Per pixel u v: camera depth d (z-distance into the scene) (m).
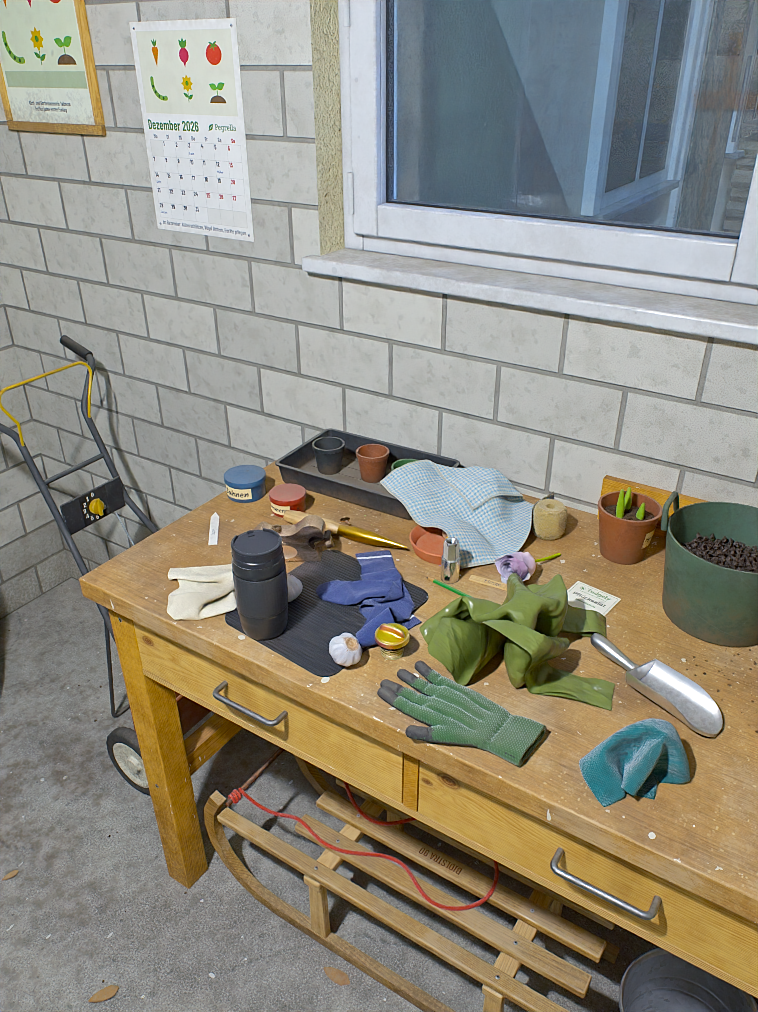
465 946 1.691
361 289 1.640
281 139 1.588
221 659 1.243
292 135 1.570
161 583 1.372
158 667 1.430
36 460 2.621
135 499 2.437
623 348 1.390
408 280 1.535
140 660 1.459
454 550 1.333
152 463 2.307
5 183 2.124
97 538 2.665
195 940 1.707
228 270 1.819
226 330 1.906
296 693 1.170
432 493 1.540
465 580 1.372
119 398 2.259
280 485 1.584
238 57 1.558
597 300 1.356
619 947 1.685
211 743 1.747
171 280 1.936
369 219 1.629
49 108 1.898
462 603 1.187
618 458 1.486
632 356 1.387
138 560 1.434
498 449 1.626
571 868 1.047
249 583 1.167
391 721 1.088
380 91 1.517
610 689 1.133
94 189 1.946
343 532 1.479
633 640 1.231
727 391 1.323
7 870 1.856
